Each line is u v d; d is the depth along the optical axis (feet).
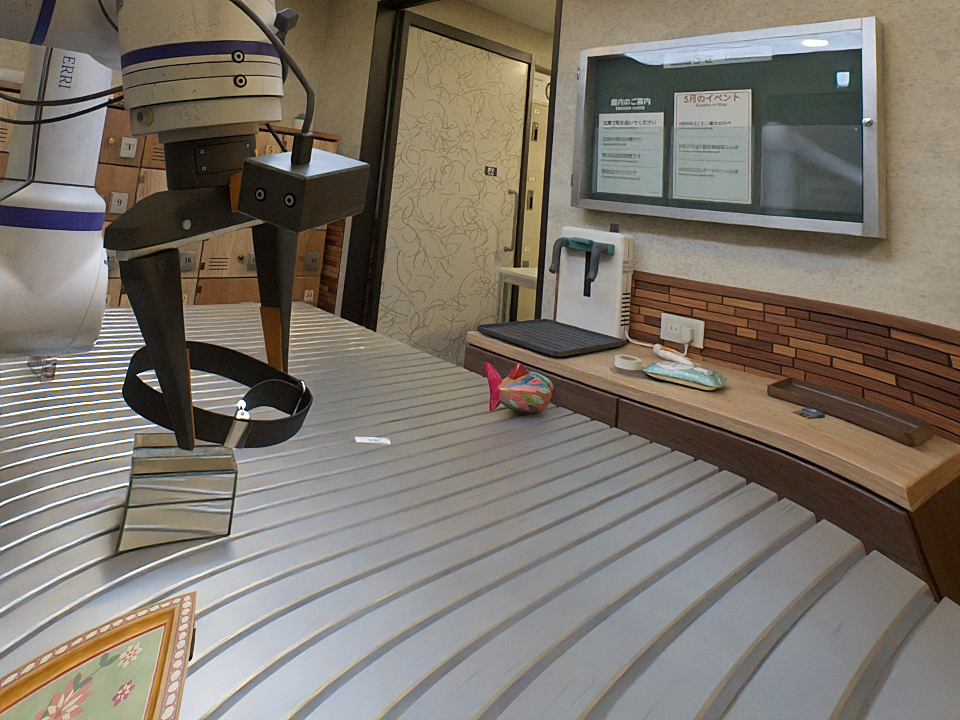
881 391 4.290
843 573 2.748
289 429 1.300
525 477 3.047
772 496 3.124
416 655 1.830
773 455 3.507
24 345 2.530
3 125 6.612
